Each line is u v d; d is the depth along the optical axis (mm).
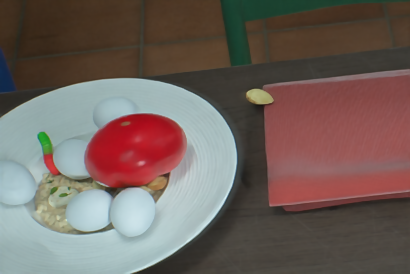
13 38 2521
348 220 1087
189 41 2473
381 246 1059
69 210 1043
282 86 1210
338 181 1083
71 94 1194
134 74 2397
